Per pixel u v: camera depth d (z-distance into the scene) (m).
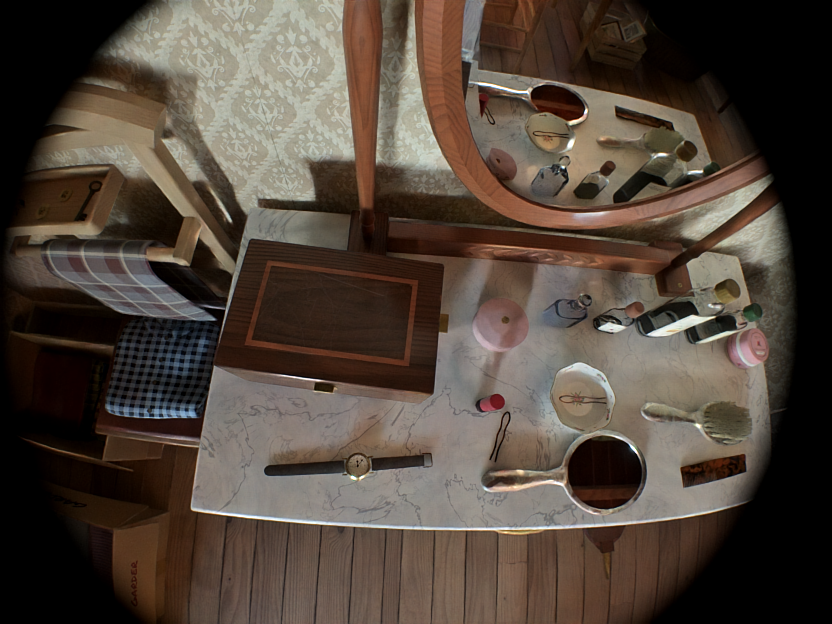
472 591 1.030
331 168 0.501
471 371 0.495
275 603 0.984
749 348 0.483
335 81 0.368
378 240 0.531
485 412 0.477
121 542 0.784
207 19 0.295
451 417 0.472
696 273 0.577
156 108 0.333
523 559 1.069
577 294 0.546
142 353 0.705
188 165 0.498
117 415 0.706
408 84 0.368
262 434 0.451
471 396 0.483
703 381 0.510
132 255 0.463
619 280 0.560
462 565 1.056
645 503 0.445
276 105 0.399
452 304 0.527
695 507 0.444
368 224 0.486
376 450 0.453
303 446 0.449
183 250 0.471
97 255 0.462
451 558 1.062
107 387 0.724
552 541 1.090
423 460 0.450
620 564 1.069
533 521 0.433
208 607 0.961
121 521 0.814
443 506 0.435
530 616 1.007
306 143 0.457
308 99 0.391
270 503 0.423
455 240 0.513
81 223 0.350
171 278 0.621
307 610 0.985
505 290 0.540
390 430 0.462
